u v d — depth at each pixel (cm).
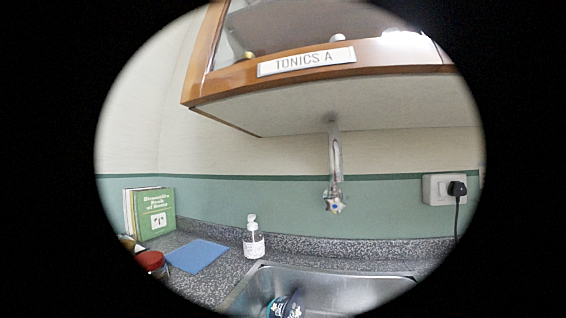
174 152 59.8
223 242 45.8
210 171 52.7
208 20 21.7
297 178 43.5
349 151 40.2
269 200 45.2
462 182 26.1
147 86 56.1
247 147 49.2
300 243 39.3
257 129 37.1
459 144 31.7
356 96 19.4
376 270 29.1
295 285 31.0
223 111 24.1
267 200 45.4
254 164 47.8
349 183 39.4
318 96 19.7
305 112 25.9
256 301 27.7
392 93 17.9
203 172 53.7
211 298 21.3
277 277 32.6
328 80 16.1
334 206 29.0
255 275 30.5
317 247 37.9
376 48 13.0
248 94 19.0
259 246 37.2
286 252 40.1
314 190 41.8
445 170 32.4
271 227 44.2
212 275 28.5
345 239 37.0
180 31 67.7
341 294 27.7
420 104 20.5
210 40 20.3
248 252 36.2
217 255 36.7
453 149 32.1
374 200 37.1
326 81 16.2
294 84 17.3
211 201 51.5
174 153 59.8
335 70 14.1
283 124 33.3
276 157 46.0
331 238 38.2
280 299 26.6
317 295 29.0
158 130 63.5
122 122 47.2
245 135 49.9
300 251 39.1
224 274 29.3
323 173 41.6
